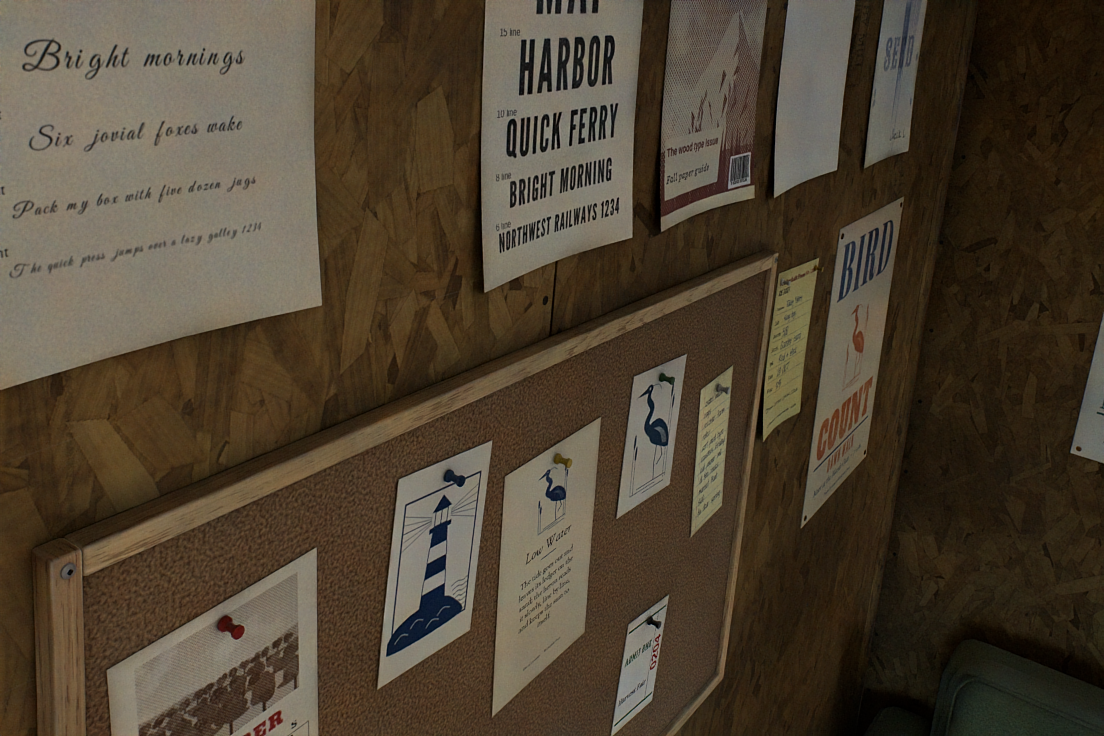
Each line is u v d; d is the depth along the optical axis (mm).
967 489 1949
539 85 746
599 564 958
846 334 1532
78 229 467
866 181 1474
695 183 996
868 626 2053
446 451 721
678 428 1053
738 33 1015
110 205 478
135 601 521
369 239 631
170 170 501
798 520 1510
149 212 496
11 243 441
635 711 1094
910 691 2067
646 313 929
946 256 1914
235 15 516
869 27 1352
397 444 674
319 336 611
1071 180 1778
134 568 517
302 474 597
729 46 1003
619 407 932
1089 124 1750
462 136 687
